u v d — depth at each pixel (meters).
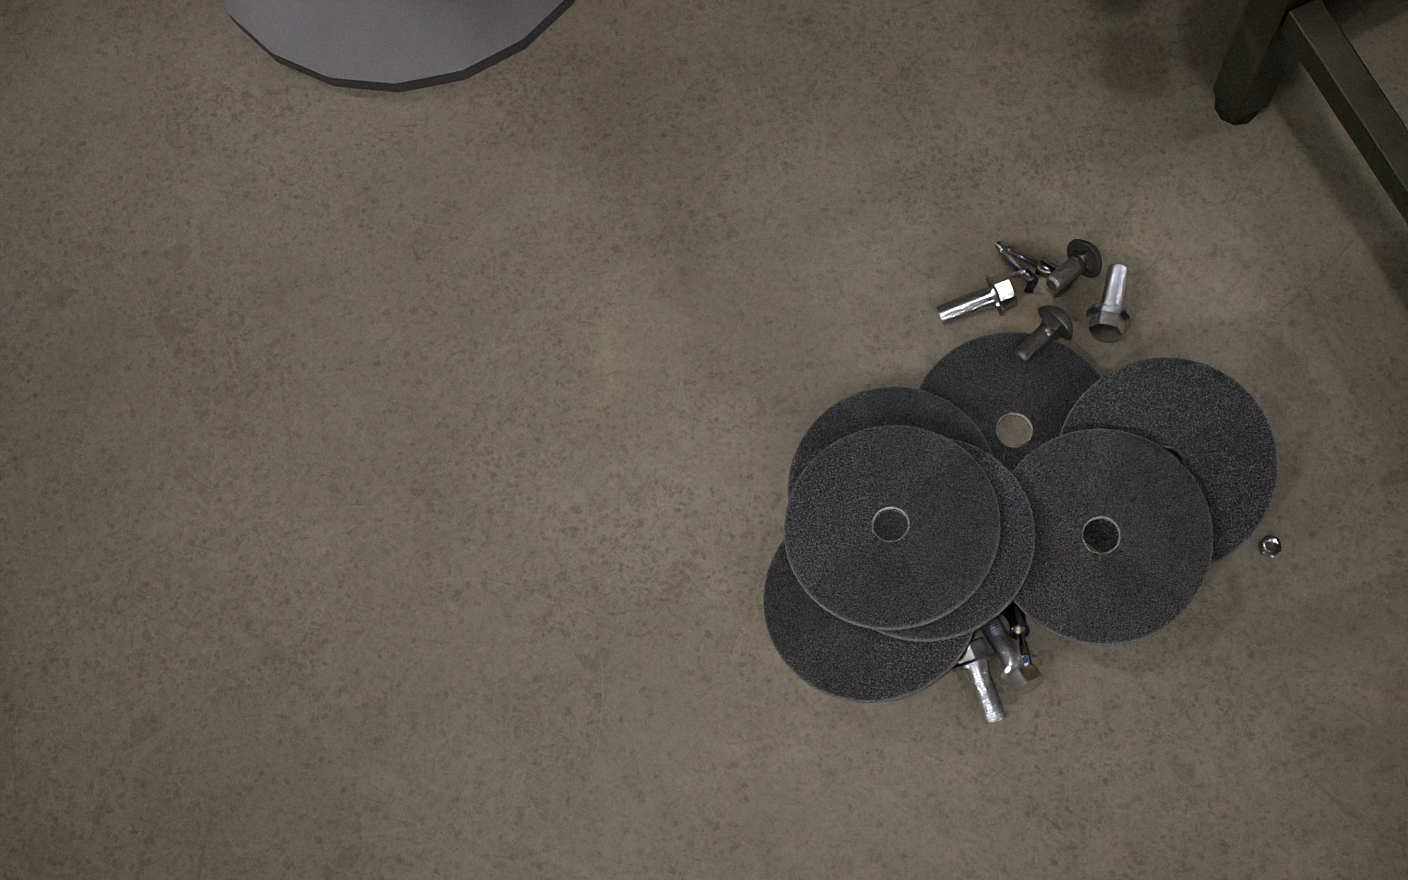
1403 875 1.136
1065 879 1.151
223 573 1.256
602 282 1.299
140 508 1.275
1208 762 1.166
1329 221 1.271
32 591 1.262
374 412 1.283
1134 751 1.171
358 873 1.186
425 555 1.248
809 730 1.192
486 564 1.243
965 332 1.267
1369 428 1.224
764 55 1.344
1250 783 1.160
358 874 1.186
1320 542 1.203
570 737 1.203
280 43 1.361
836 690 1.169
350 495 1.266
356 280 1.315
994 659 1.196
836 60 1.338
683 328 1.284
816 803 1.177
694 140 1.328
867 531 1.198
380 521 1.258
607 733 1.201
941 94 1.323
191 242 1.334
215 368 1.303
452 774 1.201
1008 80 1.323
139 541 1.267
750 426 1.258
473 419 1.276
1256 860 1.145
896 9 1.347
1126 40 1.325
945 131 1.314
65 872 1.201
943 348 1.264
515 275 1.306
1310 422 1.228
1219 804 1.157
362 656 1.230
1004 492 1.197
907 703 1.192
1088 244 1.243
